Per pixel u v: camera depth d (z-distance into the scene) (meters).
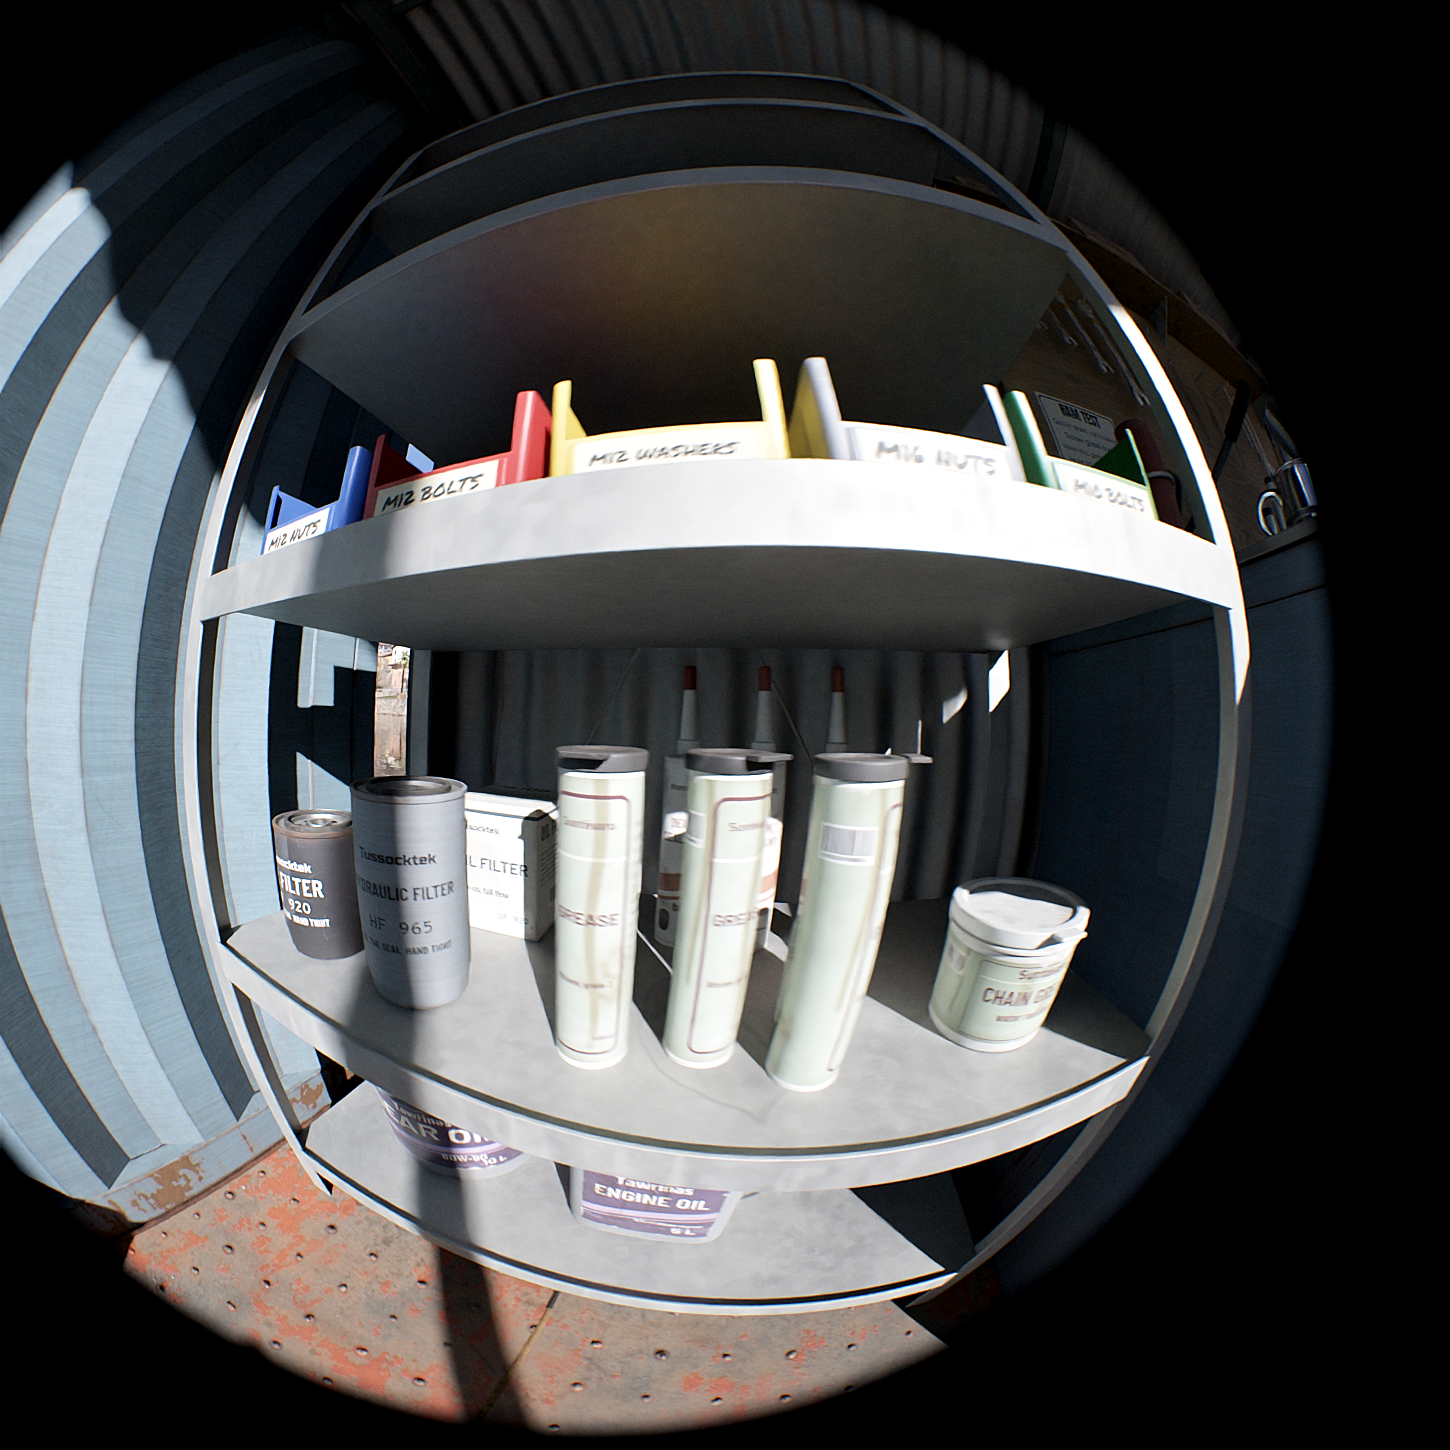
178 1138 0.176
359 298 0.292
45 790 0.194
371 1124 0.356
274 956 0.297
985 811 0.403
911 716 0.532
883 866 0.193
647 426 0.569
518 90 0.344
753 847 0.237
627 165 0.305
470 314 0.346
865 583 0.246
